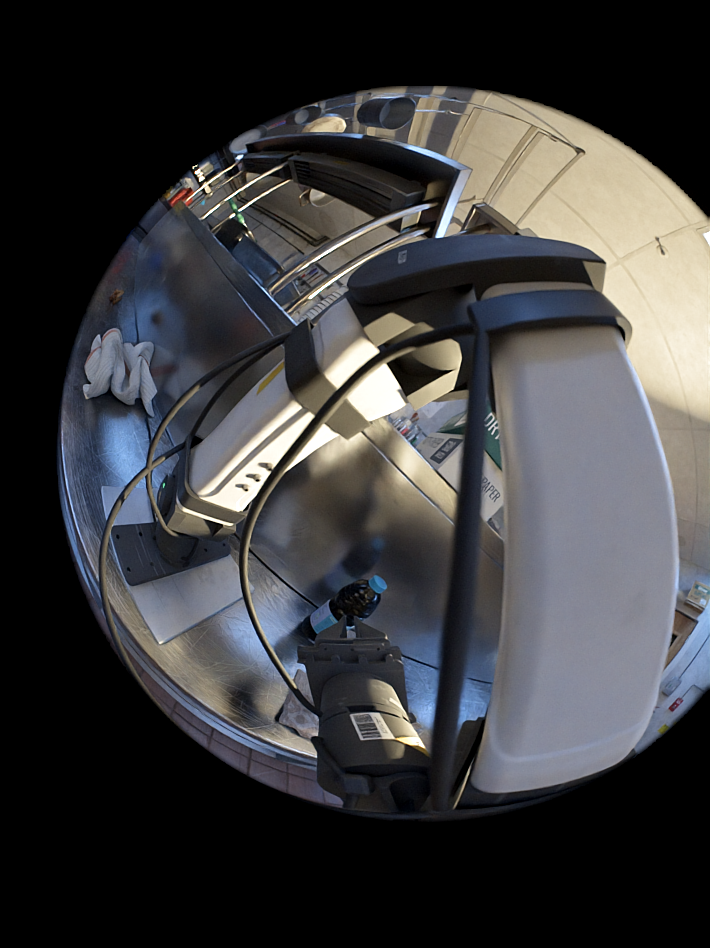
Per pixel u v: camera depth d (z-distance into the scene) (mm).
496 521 3340
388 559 345
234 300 254
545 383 59
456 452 342
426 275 73
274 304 274
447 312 94
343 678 99
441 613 373
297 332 111
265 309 272
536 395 59
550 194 523
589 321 54
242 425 108
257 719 64
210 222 1264
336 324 96
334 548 328
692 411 760
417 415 2994
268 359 285
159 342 212
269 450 116
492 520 3126
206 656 89
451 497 354
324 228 2191
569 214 575
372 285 79
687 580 1113
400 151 191
